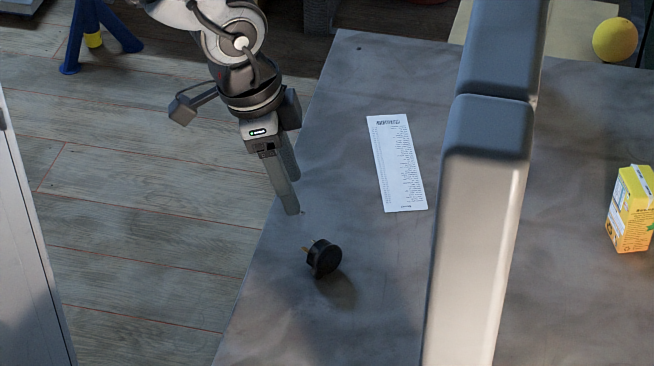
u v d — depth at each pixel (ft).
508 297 4.140
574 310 4.092
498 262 2.583
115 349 6.930
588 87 5.131
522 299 4.133
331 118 4.951
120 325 7.079
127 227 7.759
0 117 4.132
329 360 3.911
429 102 5.042
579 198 4.555
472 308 2.723
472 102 2.490
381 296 4.142
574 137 4.854
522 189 2.417
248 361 3.907
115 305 7.207
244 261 7.512
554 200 4.546
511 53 2.634
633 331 4.016
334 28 9.637
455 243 2.569
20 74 9.124
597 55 5.998
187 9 3.162
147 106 8.803
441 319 2.783
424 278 4.212
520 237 4.382
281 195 3.756
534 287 4.179
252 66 3.333
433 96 5.076
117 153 8.365
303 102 8.848
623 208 4.194
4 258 4.604
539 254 4.311
